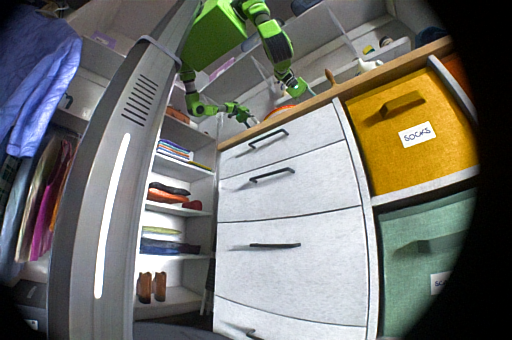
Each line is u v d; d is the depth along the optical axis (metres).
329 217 0.337
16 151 0.306
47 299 0.103
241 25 0.602
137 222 0.213
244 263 0.456
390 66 0.290
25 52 0.317
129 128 0.224
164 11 1.340
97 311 0.120
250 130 0.615
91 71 1.179
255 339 0.292
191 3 0.500
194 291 1.088
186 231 1.417
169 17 0.391
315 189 0.387
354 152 0.339
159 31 0.347
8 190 0.382
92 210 0.160
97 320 0.114
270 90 1.254
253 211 0.504
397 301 0.165
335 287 0.263
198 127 1.885
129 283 0.170
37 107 0.376
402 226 0.218
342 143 0.368
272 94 1.224
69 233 0.136
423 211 0.194
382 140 0.299
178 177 1.490
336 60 0.876
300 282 0.322
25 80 0.311
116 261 0.161
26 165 0.442
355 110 0.367
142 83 0.258
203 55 0.687
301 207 0.398
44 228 0.489
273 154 0.521
